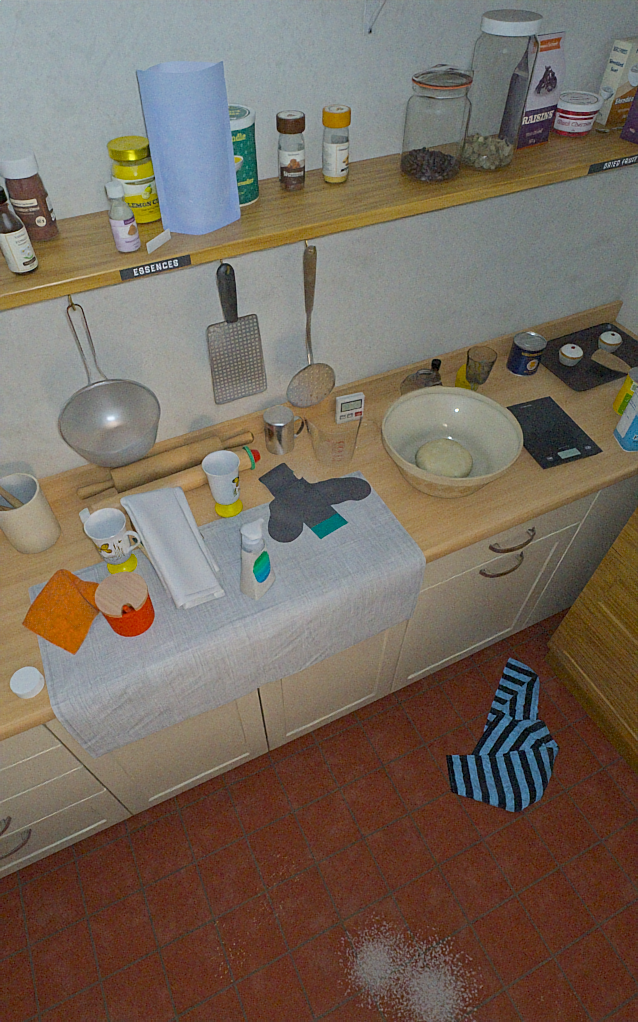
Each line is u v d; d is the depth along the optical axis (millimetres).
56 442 1213
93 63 808
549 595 1799
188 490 1292
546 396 1509
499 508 1271
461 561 1338
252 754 1648
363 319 1336
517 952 1509
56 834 1460
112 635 1083
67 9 759
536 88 1013
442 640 1677
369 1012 1437
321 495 1289
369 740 1862
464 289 1404
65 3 754
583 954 1505
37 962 1506
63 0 751
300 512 1257
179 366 1213
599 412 1468
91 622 1068
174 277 1074
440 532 1231
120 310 1074
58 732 1098
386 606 1249
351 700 1702
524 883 1606
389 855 1654
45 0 744
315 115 981
